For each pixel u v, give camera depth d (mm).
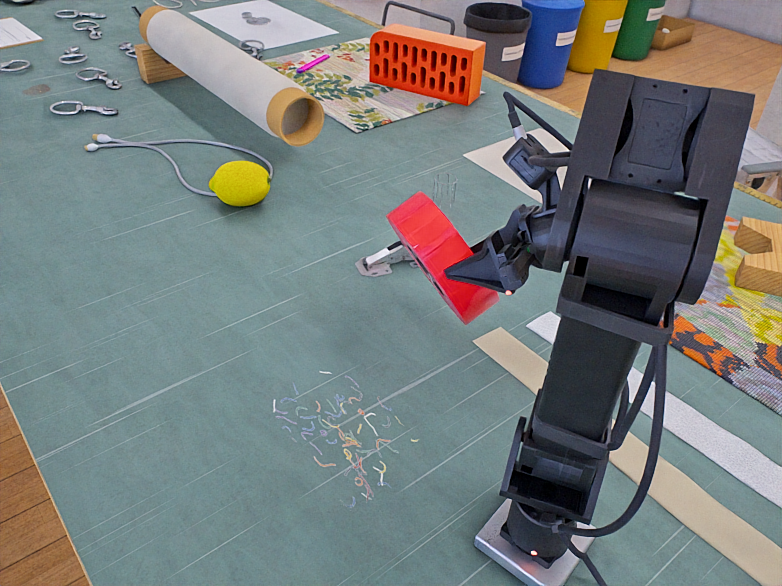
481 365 831
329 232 1050
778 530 665
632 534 655
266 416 755
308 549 631
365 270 973
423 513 665
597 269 365
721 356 855
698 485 703
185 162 1210
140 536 635
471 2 3664
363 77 1553
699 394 805
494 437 743
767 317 920
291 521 653
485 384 806
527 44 3776
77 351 825
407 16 3566
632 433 754
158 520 649
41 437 721
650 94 372
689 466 722
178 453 711
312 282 949
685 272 360
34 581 1510
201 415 753
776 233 1014
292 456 713
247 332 863
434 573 617
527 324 894
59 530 1610
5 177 1146
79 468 692
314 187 1157
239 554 624
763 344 876
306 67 1565
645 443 744
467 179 1198
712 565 633
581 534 527
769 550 645
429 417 762
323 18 1896
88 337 845
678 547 646
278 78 1153
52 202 1089
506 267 607
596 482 561
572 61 4107
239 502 667
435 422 757
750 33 4822
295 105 1165
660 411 393
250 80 1167
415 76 1497
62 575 1523
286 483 687
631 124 411
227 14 1891
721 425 768
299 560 622
